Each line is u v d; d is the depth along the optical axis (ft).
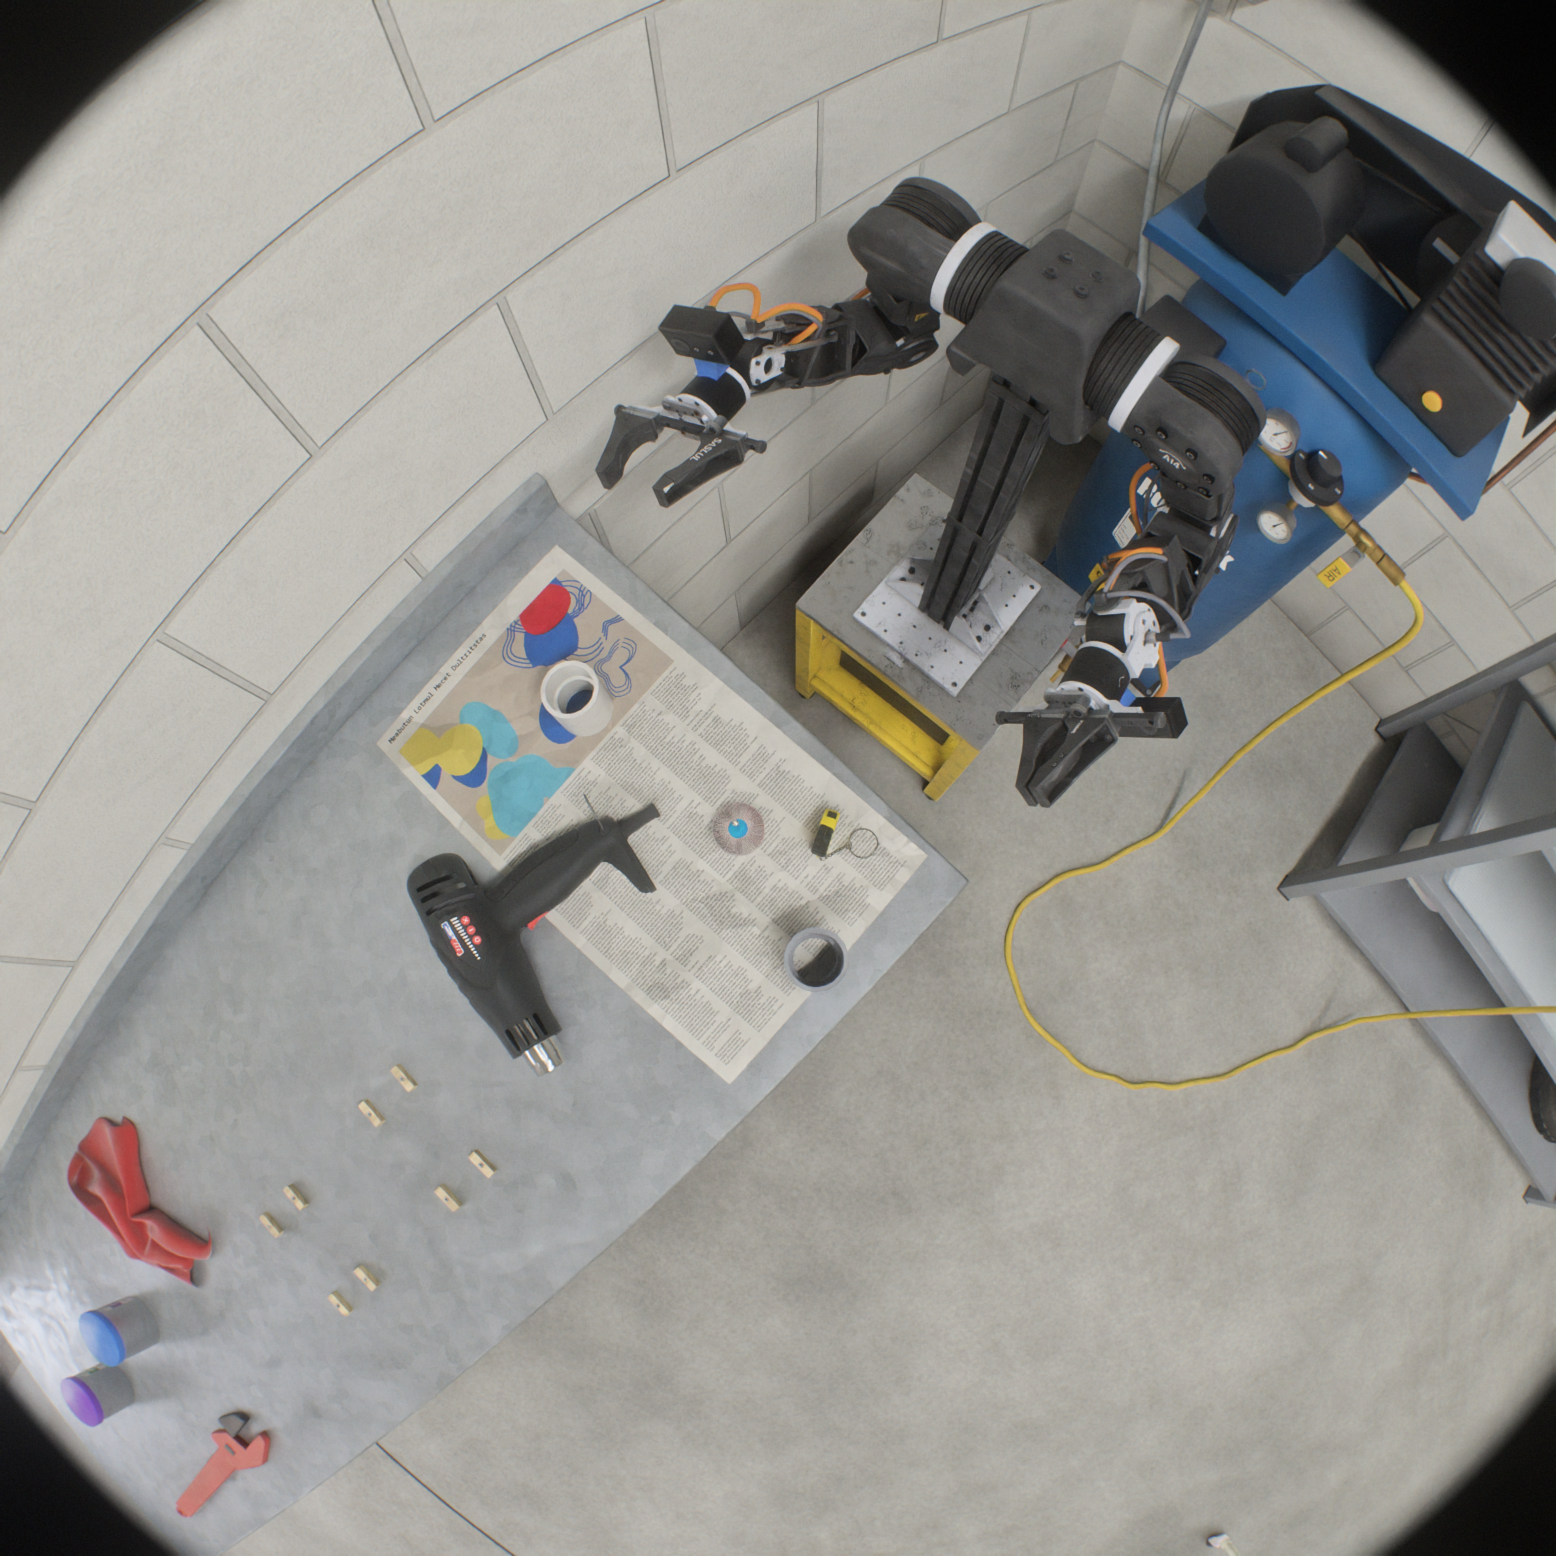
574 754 2.922
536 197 1.883
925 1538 4.782
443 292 1.927
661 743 2.924
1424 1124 5.290
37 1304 2.464
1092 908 5.706
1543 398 2.492
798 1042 2.738
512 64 1.433
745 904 2.822
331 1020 2.762
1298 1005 5.529
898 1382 5.095
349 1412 2.455
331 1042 2.747
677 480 2.511
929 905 2.812
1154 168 3.193
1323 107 2.296
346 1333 2.529
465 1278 2.586
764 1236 5.335
